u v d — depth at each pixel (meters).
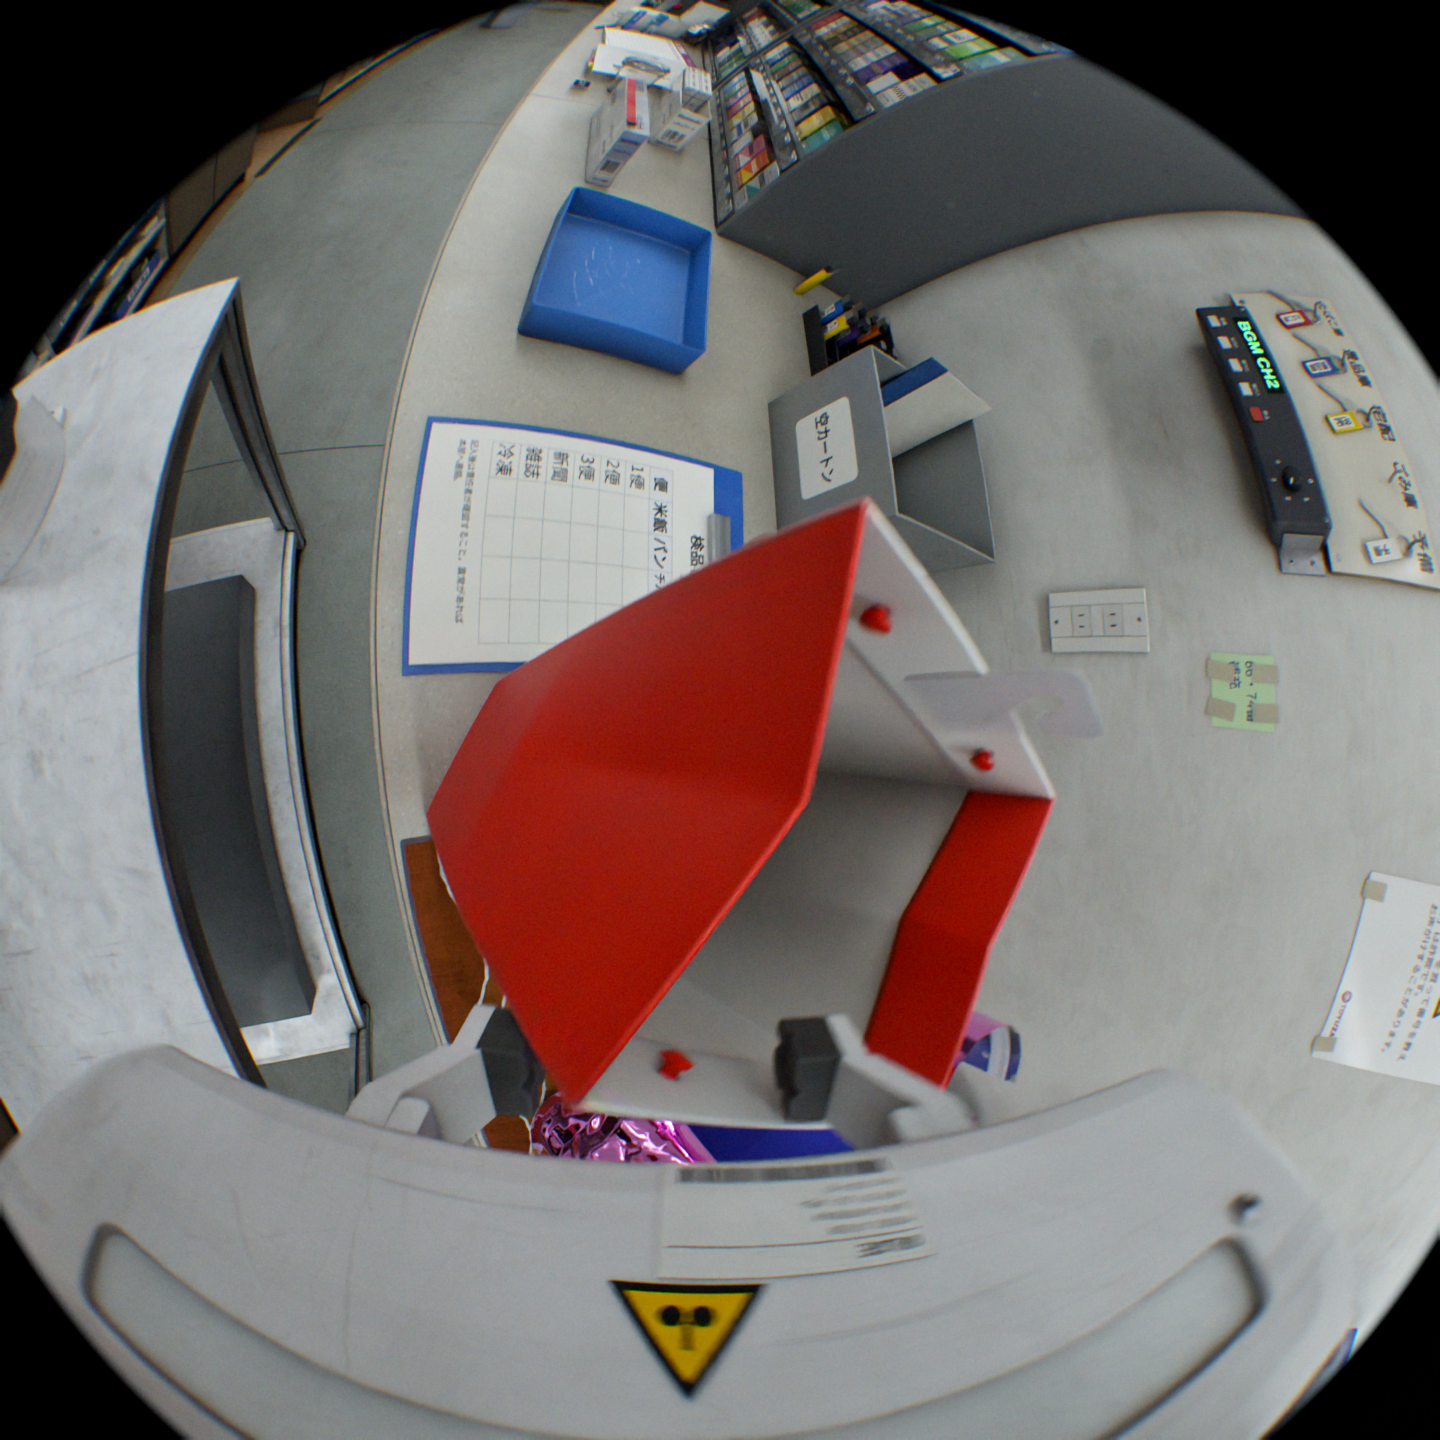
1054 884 0.540
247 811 0.609
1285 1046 0.276
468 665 0.358
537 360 0.331
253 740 0.641
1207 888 0.378
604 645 0.170
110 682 0.168
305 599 0.783
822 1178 0.052
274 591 0.644
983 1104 0.637
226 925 0.590
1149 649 0.404
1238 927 0.345
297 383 0.610
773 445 0.489
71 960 0.146
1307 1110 0.228
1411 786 0.155
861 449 0.398
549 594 0.385
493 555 0.352
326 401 0.676
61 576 0.108
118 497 0.129
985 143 0.141
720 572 0.121
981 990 0.638
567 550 0.386
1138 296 0.237
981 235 0.316
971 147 0.156
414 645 0.330
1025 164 0.152
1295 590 0.244
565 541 0.384
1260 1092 0.292
